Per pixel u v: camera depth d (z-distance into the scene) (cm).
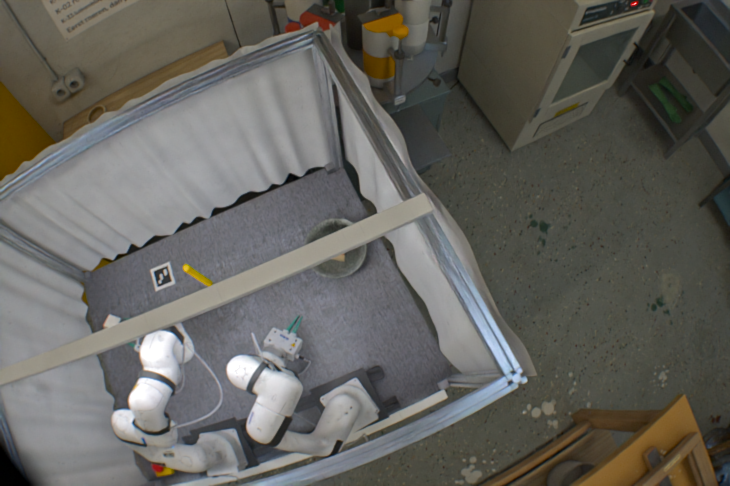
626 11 154.5
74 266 127.0
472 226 219.9
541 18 160.5
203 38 150.8
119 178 104.9
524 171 234.6
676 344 185.5
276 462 107.4
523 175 233.5
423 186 78.7
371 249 140.2
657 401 171.3
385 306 131.7
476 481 159.7
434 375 121.6
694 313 192.9
